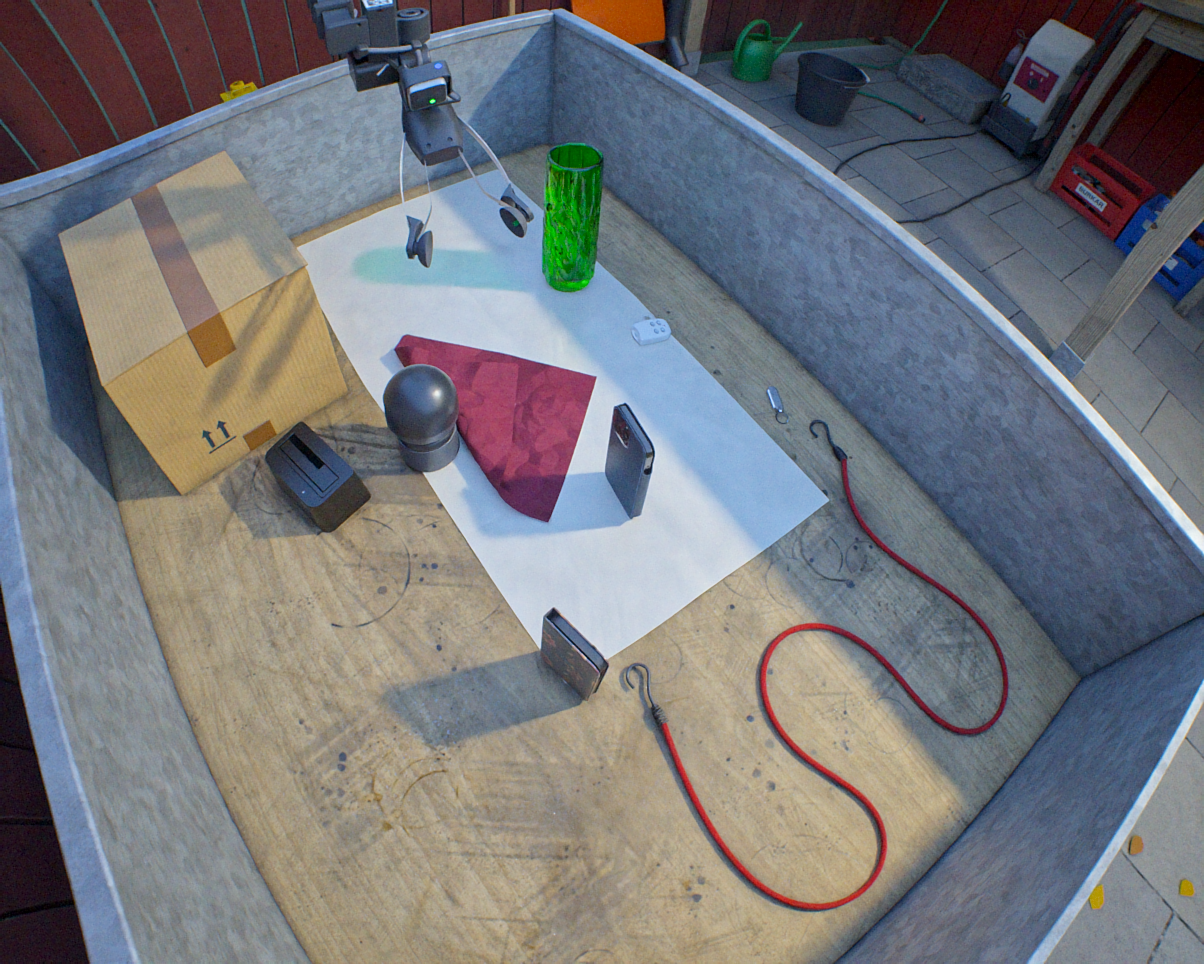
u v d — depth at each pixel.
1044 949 0.400
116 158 0.808
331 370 0.936
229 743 0.720
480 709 0.782
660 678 0.822
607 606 0.862
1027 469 0.809
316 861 0.666
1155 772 0.476
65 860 0.370
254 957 0.499
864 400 1.023
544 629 0.713
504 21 1.065
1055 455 0.758
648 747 0.778
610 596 0.869
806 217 0.930
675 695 0.812
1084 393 1.890
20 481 0.534
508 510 0.917
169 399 0.751
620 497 0.928
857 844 0.731
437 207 1.233
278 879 0.647
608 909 0.677
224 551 0.845
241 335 0.774
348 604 0.829
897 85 2.931
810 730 0.802
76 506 0.683
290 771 0.715
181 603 0.800
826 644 0.862
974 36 2.829
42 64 1.296
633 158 1.186
